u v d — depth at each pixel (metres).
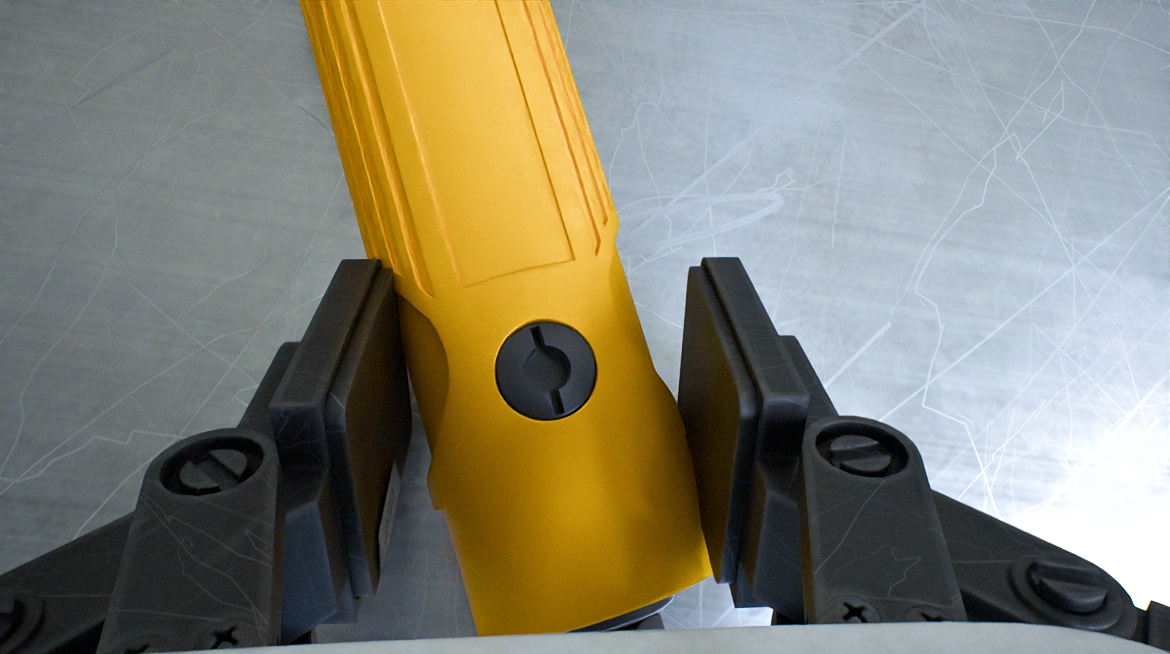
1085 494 0.161
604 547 0.106
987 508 0.158
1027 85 0.185
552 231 0.116
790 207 0.169
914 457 0.085
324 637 0.138
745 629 0.057
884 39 0.183
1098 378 0.168
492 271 0.112
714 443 0.106
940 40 0.185
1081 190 0.179
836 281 0.166
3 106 0.154
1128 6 0.194
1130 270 0.176
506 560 0.108
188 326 0.148
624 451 0.110
